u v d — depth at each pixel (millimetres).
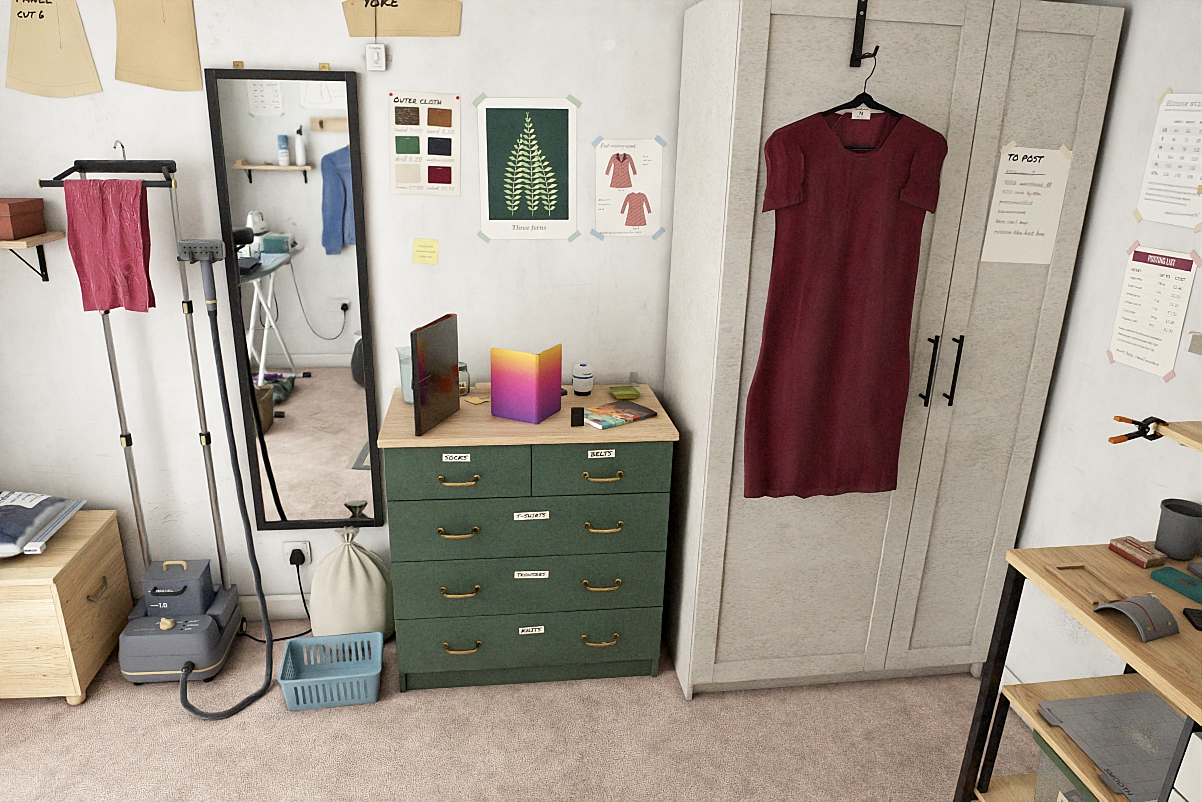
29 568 2238
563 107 2415
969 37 1928
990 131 2011
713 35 2067
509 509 2308
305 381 2567
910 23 1907
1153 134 1916
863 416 2142
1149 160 1932
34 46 2172
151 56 2221
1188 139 1818
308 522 2714
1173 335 1877
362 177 2405
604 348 2679
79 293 2402
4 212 2120
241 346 2494
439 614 2390
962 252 2107
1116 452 2065
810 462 2172
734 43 1896
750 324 2102
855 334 2068
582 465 2294
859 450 2179
